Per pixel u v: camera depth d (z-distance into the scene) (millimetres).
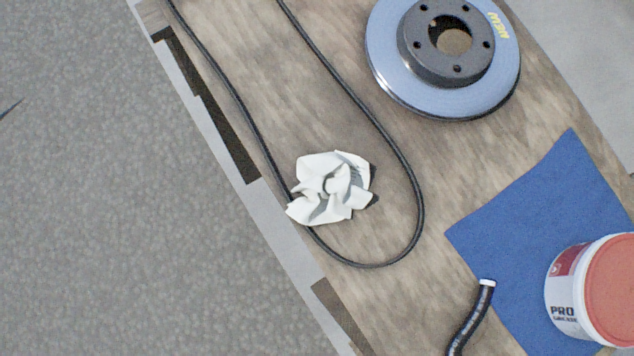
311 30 897
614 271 675
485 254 814
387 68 855
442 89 851
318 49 888
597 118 1689
